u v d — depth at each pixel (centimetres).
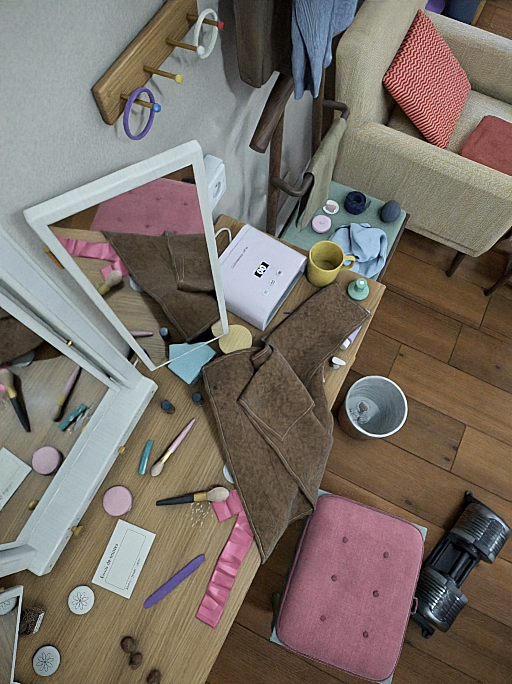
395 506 165.6
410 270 197.7
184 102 79.4
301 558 118.4
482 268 198.4
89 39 52.8
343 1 78.5
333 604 113.3
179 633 86.1
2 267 44.9
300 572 116.7
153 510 93.4
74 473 90.8
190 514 93.2
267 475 94.3
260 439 94.3
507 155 156.9
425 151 144.9
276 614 122.5
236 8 70.2
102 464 91.5
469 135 167.3
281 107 95.2
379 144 148.1
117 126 65.2
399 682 147.2
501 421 176.3
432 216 165.0
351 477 168.9
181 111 79.8
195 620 86.8
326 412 97.4
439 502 166.2
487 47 163.5
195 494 92.6
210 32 76.7
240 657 149.3
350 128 148.7
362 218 151.1
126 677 83.5
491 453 172.2
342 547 117.9
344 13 81.2
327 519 120.2
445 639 151.5
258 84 81.9
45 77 49.5
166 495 94.4
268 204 124.4
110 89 57.9
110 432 93.6
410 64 149.2
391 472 169.6
